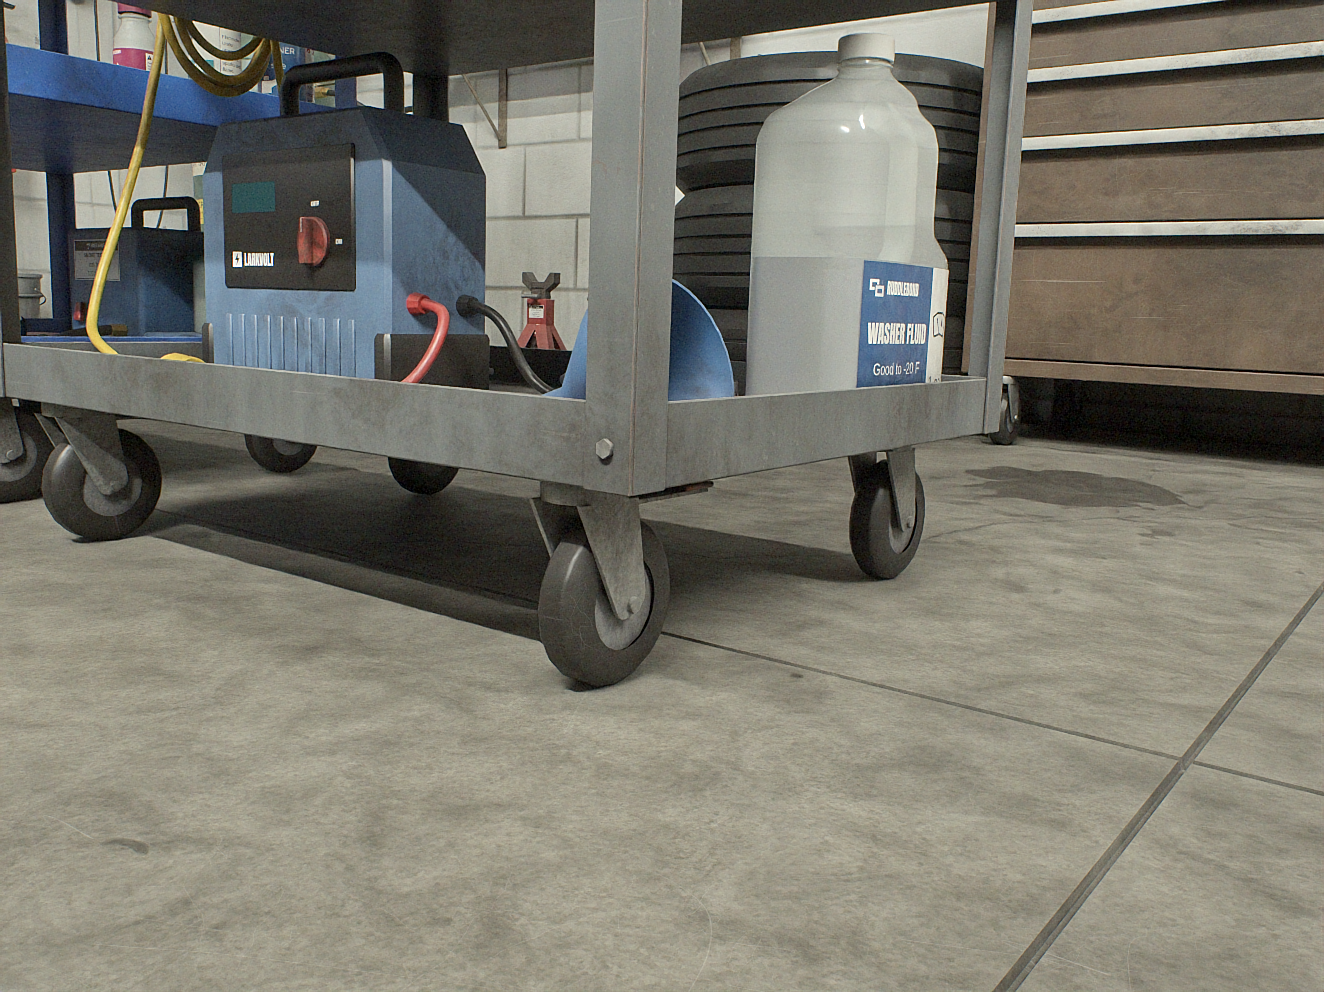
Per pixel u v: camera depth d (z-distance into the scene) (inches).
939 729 23.87
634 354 21.50
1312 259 65.86
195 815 18.74
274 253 39.99
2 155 37.55
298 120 38.62
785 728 23.61
